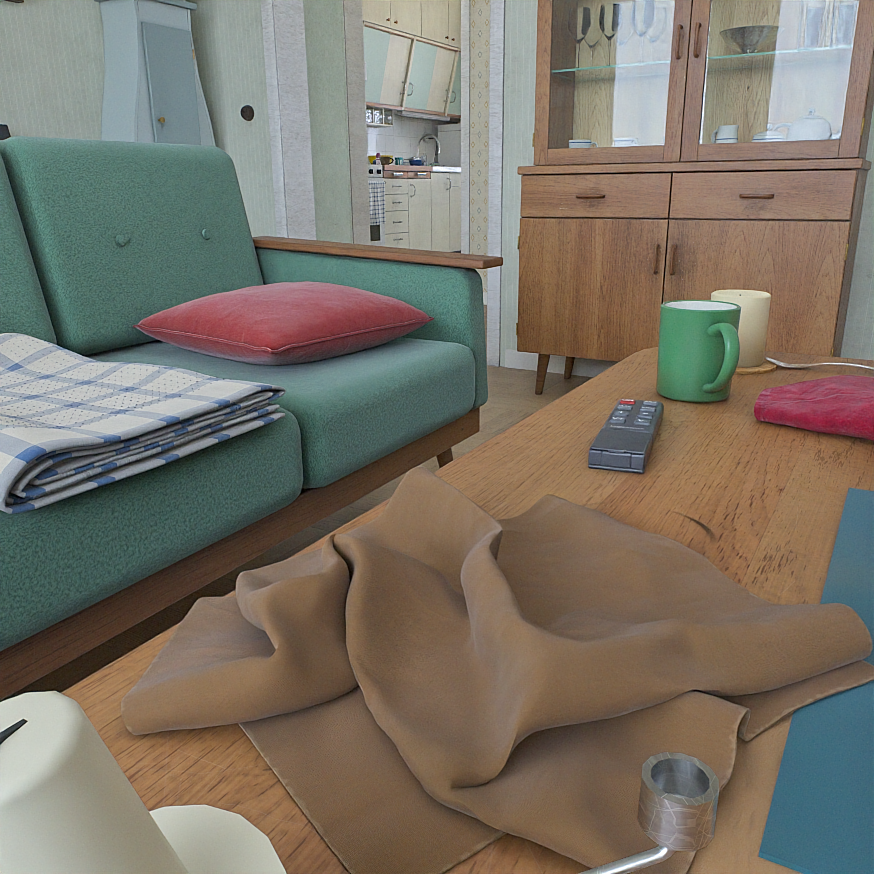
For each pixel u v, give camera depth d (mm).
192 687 326
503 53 2948
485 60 4634
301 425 1169
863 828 273
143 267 1531
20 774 139
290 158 3631
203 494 983
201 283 1650
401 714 323
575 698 305
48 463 781
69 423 901
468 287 1586
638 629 347
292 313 1344
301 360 1343
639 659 323
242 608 383
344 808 286
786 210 2244
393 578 391
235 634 395
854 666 363
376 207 6529
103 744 159
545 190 2583
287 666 326
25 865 143
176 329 1421
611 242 2520
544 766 294
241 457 1032
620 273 2531
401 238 7030
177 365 1392
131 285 1505
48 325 1365
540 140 2629
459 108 8134
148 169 1558
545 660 311
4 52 2974
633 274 2511
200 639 392
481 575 375
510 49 2940
